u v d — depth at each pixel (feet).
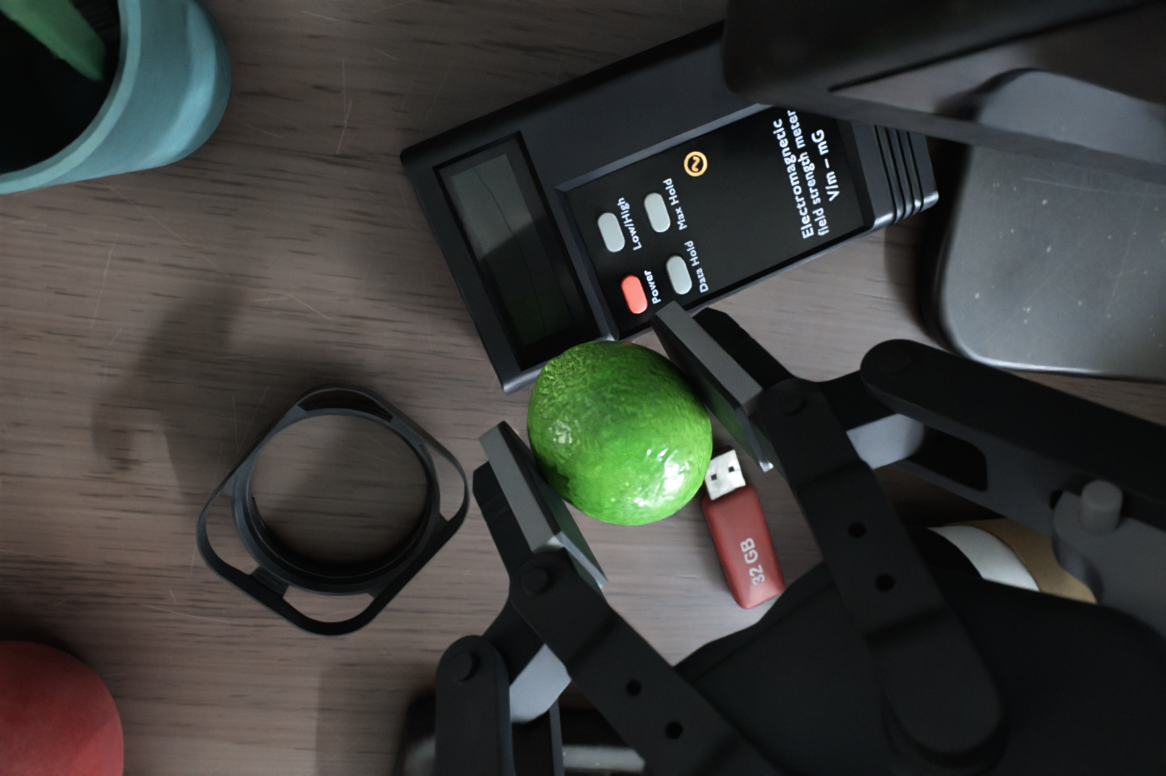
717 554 0.826
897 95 0.283
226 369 0.664
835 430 0.414
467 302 0.606
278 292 0.655
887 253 0.765
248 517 0.677
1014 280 0.761
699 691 0.361
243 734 0.772
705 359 0.492
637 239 0.627
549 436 0.503
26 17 0.248
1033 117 0.285
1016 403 0.376
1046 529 0.400
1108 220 0.764
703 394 0.537
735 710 0.348
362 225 0.654
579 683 0.369
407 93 0.630
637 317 0.647
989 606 0.327
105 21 0.537
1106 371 0.821
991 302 0.762
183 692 0.745
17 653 0.625
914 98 0.283
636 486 0.499
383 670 0.784
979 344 0.774
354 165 0.638
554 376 0.513
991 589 0.333
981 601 0.330
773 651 0.358
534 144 0.582
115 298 0.628
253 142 0.616
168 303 0.638
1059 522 0.354
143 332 0.640
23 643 0.651
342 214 0.648
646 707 0.347
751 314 0.753
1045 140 0.333
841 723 0.324
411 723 0.773
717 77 0.595
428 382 0.706
